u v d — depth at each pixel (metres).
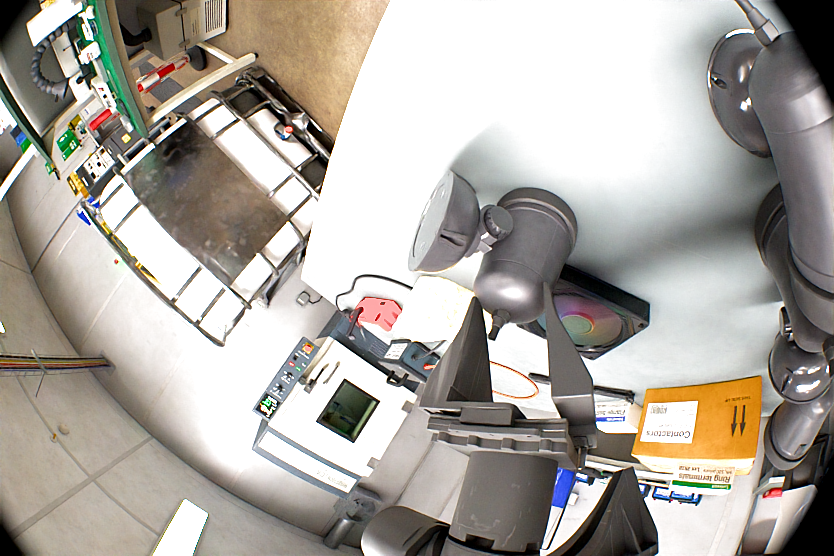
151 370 2.164
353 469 1.765
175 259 0.905
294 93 1.180
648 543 0.082
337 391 1.877
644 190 0.134
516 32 0.107
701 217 0.111
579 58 0.099
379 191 0.301
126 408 1.885
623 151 0.126
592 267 0.215
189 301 0.961
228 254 1.019
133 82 0.519
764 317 0.095
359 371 1.982
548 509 0.099
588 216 0.181
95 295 1.965
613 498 0.126
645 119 0.101
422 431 3.309
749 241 0.086
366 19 0.704
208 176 0.963
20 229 1.250
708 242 0.117
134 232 0.794
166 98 1.812
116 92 0.502
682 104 0.076
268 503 2.311
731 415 0.136
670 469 0.217
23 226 1.293
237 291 1.075
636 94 0.094
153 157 0.800
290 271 3.062
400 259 0.403
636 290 0.198
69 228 1.834
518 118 0.155
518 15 0.097
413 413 3.324
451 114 0.180
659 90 0.081
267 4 0.732
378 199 0.314
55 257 1.667
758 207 0.068
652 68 0.075
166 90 1.682
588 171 0.153
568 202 0.183
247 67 1.128
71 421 0.960
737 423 0.121
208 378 2.453
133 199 0.779
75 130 1.868
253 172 1.119
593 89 0.109
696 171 0.096
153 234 0.844
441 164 0.226
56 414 0.825
